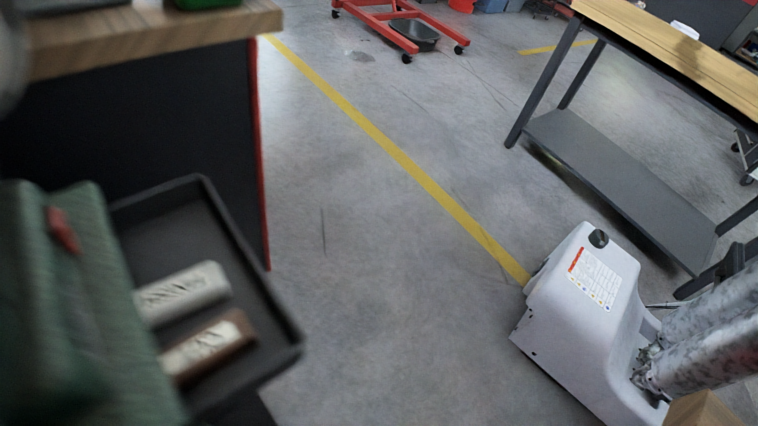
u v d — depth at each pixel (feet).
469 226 5.128
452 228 5.037
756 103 3.404
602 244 3.602
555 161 6.751
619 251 3.721
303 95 6.387
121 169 1.808
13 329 0.404
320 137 5.713
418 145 6.096
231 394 0.792
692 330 3.140
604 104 9.307
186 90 1.760
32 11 1.281
